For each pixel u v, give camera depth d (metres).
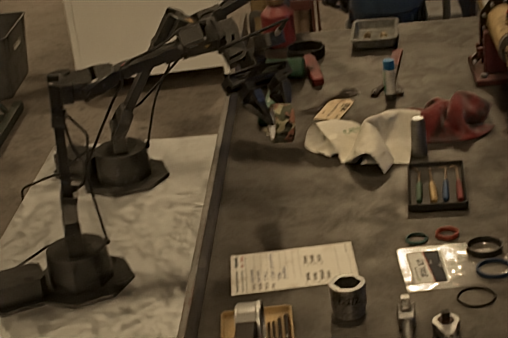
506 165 2.411
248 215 2.339
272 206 2.363
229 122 2.684
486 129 2.579
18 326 2.409
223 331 1.957
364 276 2.074
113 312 2.416
